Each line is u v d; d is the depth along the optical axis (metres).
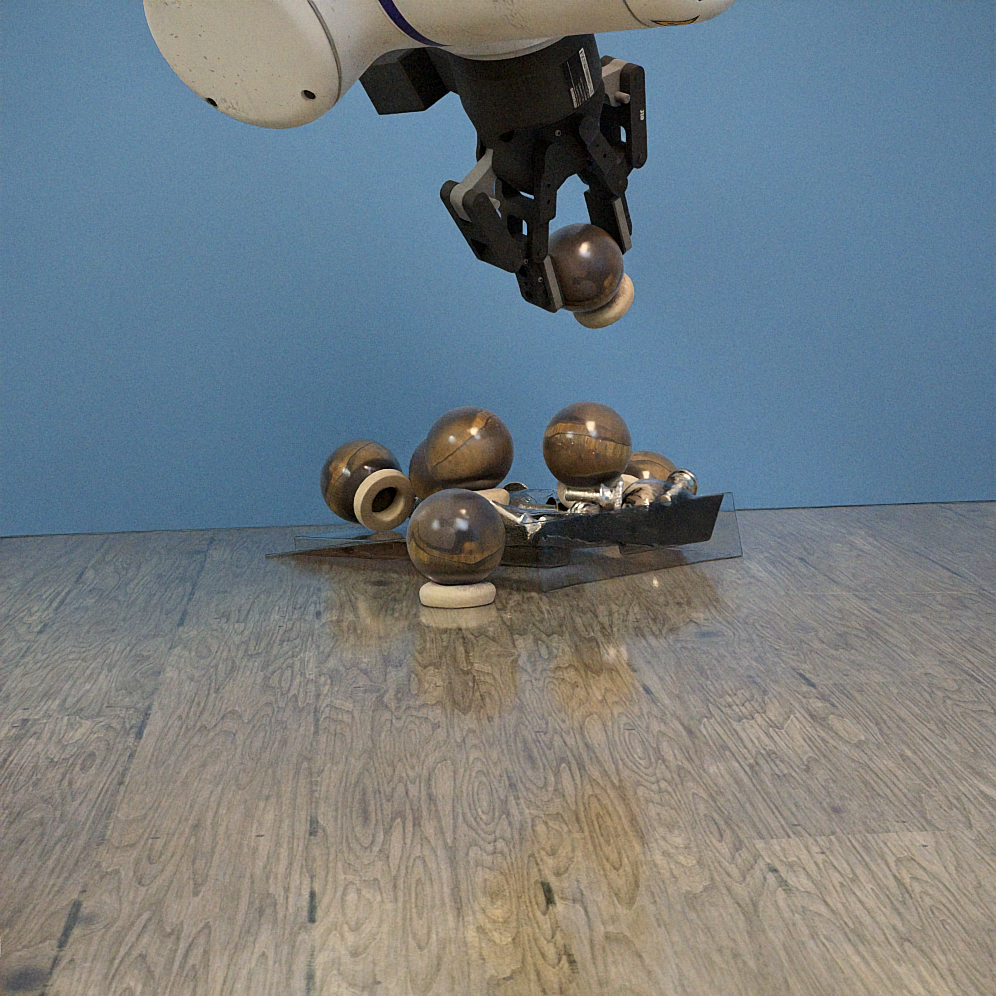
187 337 1.456
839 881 0.655
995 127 1.477
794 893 0.644
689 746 0.828
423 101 1.235
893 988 0.563
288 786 0.785
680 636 1.047
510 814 0.739
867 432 1.493
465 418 1.258
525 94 1.170
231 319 1.457
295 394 1.465
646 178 1.465
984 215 1.483
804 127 1.468
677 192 1.467
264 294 1.456
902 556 1.273
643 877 0.664
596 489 1.272
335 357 1.464
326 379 1.465
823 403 1.489
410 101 1.239
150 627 1.111
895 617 1.081
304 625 1.104
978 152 1.478
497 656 1.011
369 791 0.775
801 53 1.463
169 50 1.012
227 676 0.982
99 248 1.446
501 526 1.147
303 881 0.670
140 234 1.447
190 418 1.462
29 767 0.824
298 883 0.668
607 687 0.937
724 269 1.475
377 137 1.450
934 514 1.446
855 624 1.065
